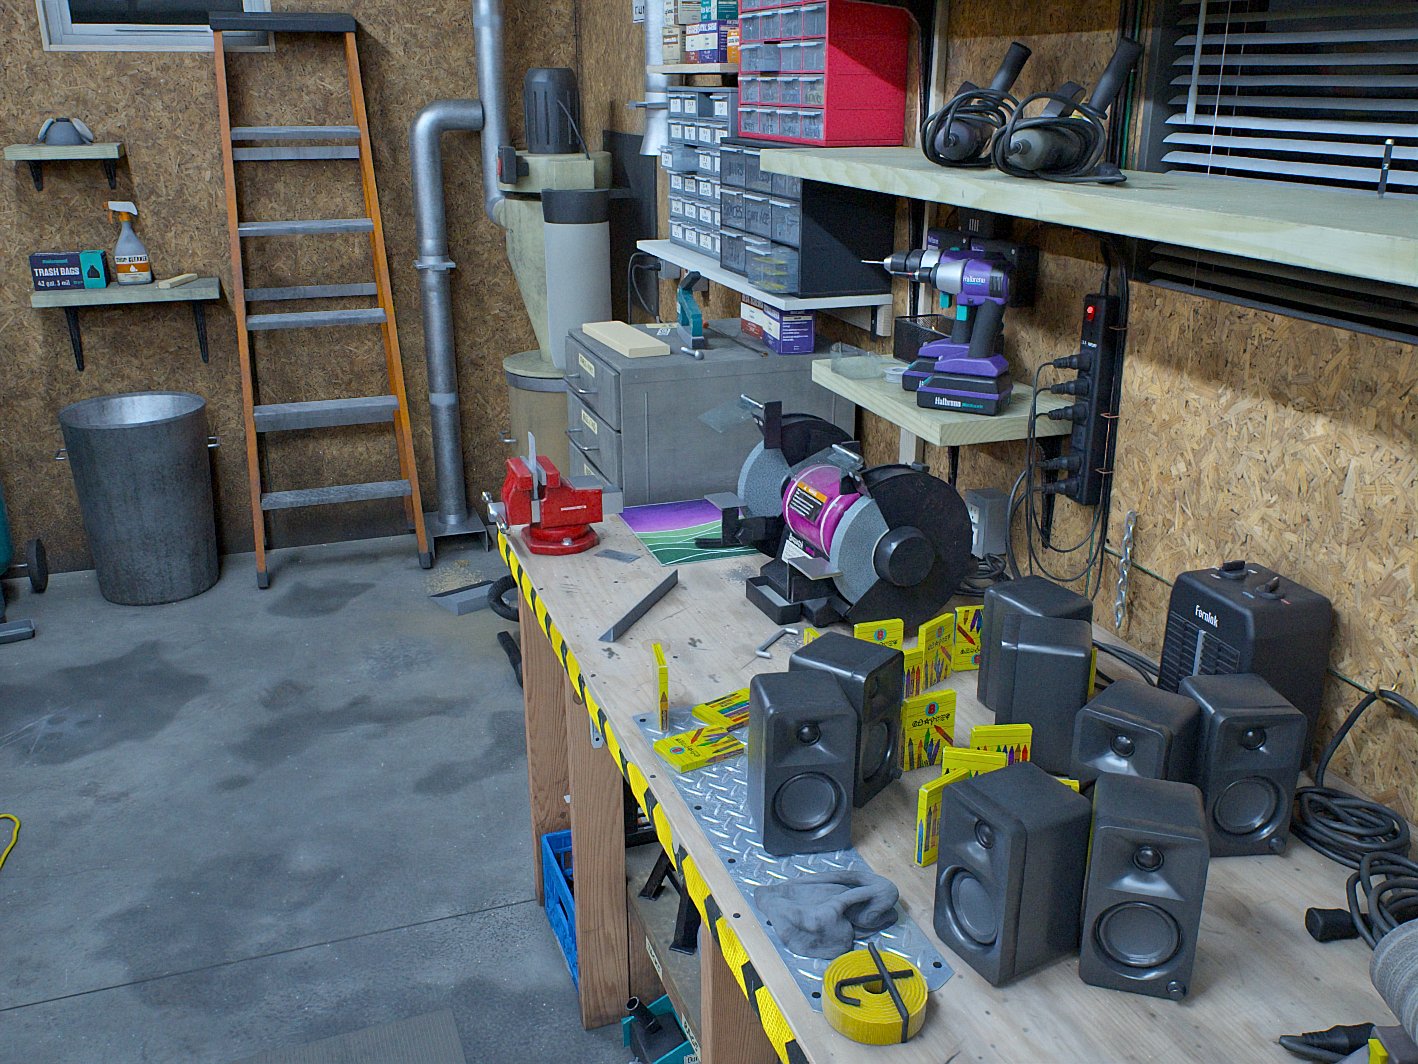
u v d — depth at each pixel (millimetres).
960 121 1748
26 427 4343
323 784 3180
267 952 2570
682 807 1495
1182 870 1139
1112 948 1191
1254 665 1476
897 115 2386
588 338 2737
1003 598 1654
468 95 4477
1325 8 1486
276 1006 2420
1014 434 1922
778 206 2548
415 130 4292
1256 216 1179
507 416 4901
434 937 2614
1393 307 1453
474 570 4562
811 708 1344
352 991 2460
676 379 2495
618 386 2475
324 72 4299
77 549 4527
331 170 4405
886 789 1532
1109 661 1868
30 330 4251
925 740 1568
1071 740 1534
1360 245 1068
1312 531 1541
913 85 2350
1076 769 1379
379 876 2814
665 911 2212
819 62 2423
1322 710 1574
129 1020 2384
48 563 4509
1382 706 1485
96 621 4133
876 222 2463
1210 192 1425
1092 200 1401
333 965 2532
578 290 3923
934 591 1920
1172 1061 1109
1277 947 1254
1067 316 1980
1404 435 1399
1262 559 1626
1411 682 1428
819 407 2622
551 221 3880
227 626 4096
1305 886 1349
